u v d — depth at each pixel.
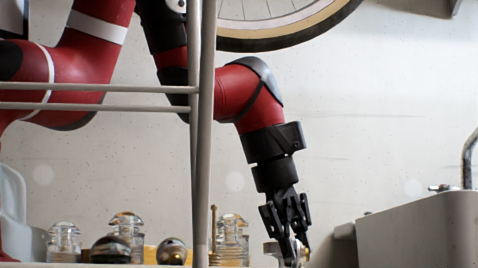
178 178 2.921
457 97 3.124
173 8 2.251
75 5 2.445
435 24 3.139
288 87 3.020
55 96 2.351
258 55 3.014
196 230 1.293
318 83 3.040
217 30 2.627
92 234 2.854
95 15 2.422
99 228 2.859
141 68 2.939
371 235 2.769
